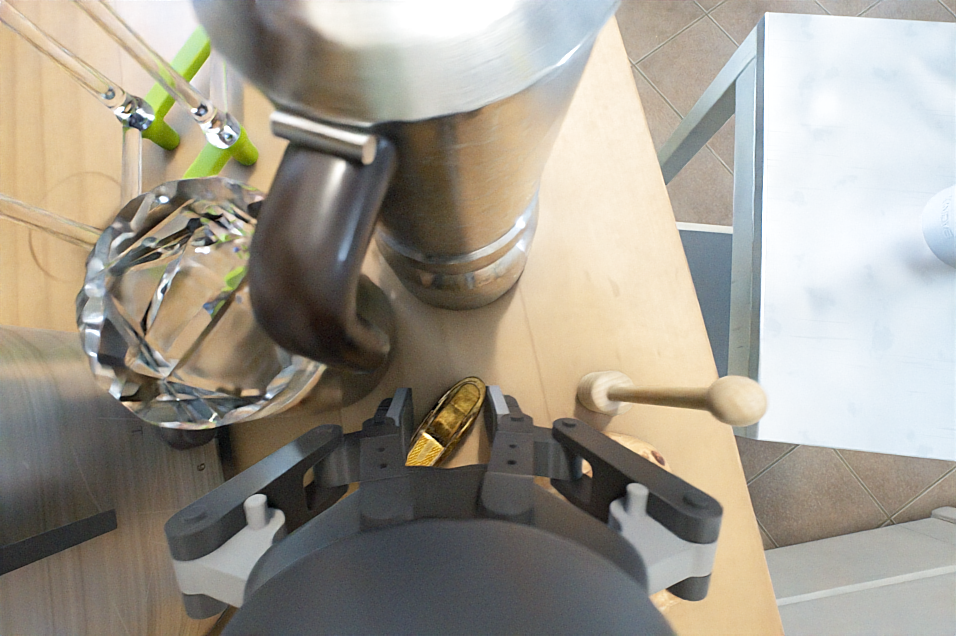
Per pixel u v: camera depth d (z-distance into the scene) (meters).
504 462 0.097
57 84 0.230
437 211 0.088
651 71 1.145
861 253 0.359
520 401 0.191
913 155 0.365
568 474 0.128
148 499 0.140
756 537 0.177
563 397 0.190
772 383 0.353
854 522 0.982
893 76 0.374
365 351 0.081
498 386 0.174
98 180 0.221
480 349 0.195
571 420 0.130
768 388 0.353
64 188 0.222
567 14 0.050
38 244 0.220
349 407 0.197
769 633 0.173
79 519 0.116
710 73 1.132
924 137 0.366
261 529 0.091
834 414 0.347
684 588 0.086
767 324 0.359
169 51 0.227
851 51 0.379
